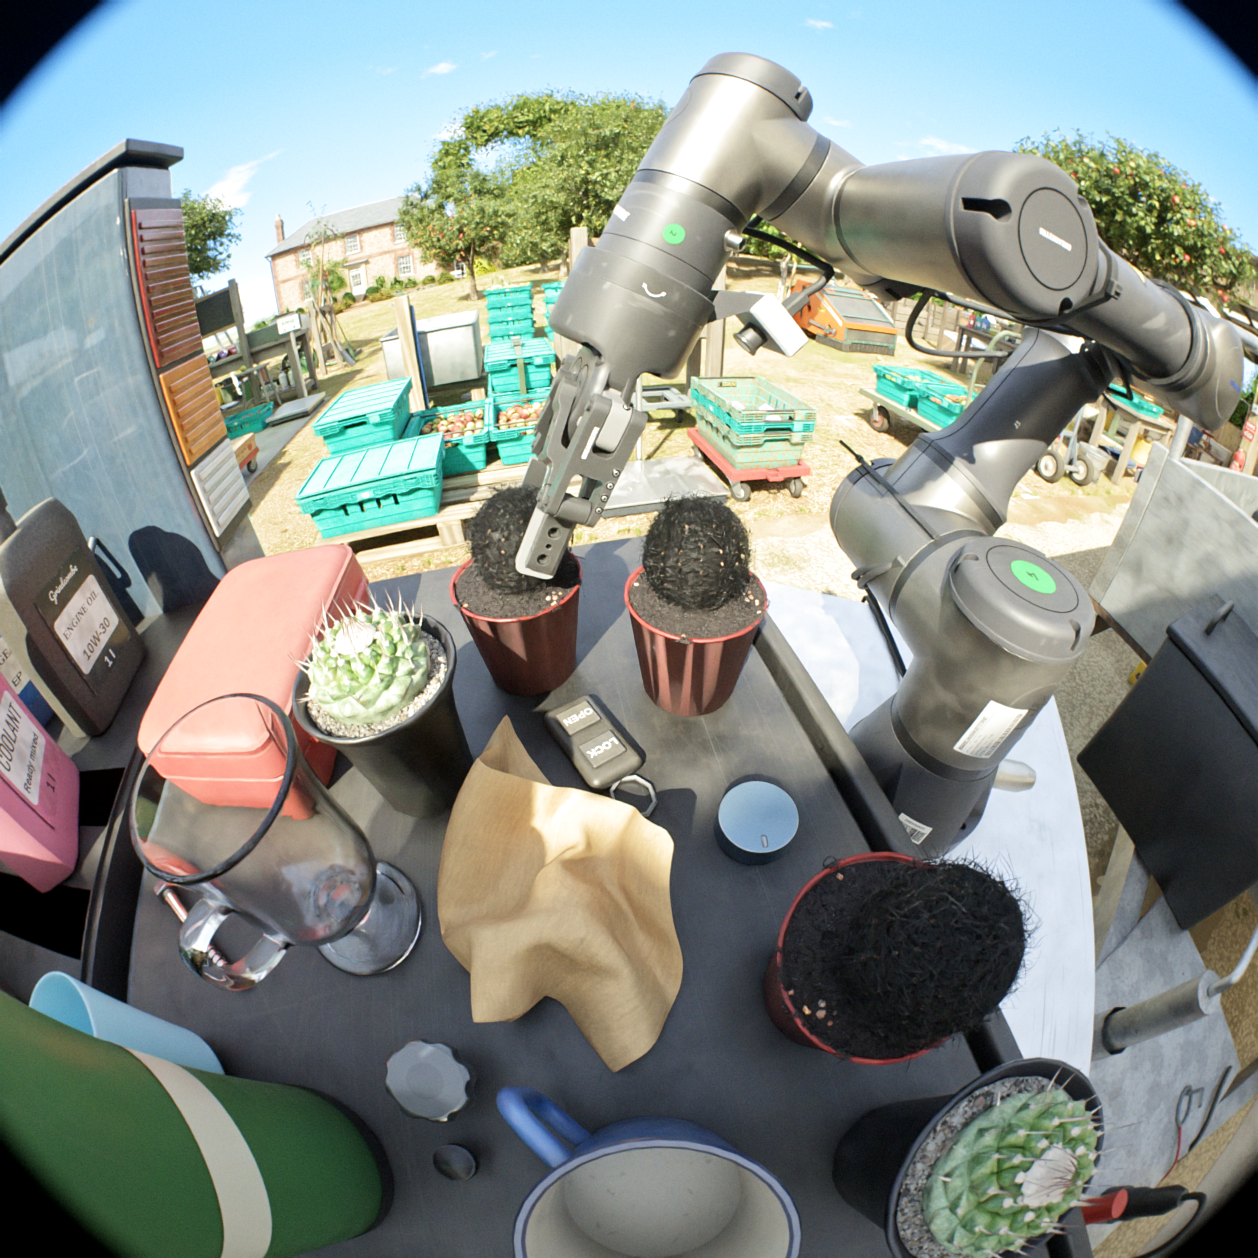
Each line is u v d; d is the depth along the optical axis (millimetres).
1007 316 209
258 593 307
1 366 145
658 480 2296
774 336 235
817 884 167
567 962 183
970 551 231
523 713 326
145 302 218
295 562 336
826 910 160
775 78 133
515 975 165
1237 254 1157
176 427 300
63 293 157
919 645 268
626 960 178
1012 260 100
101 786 226
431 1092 128
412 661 214
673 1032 181
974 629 218
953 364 5585
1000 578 213
